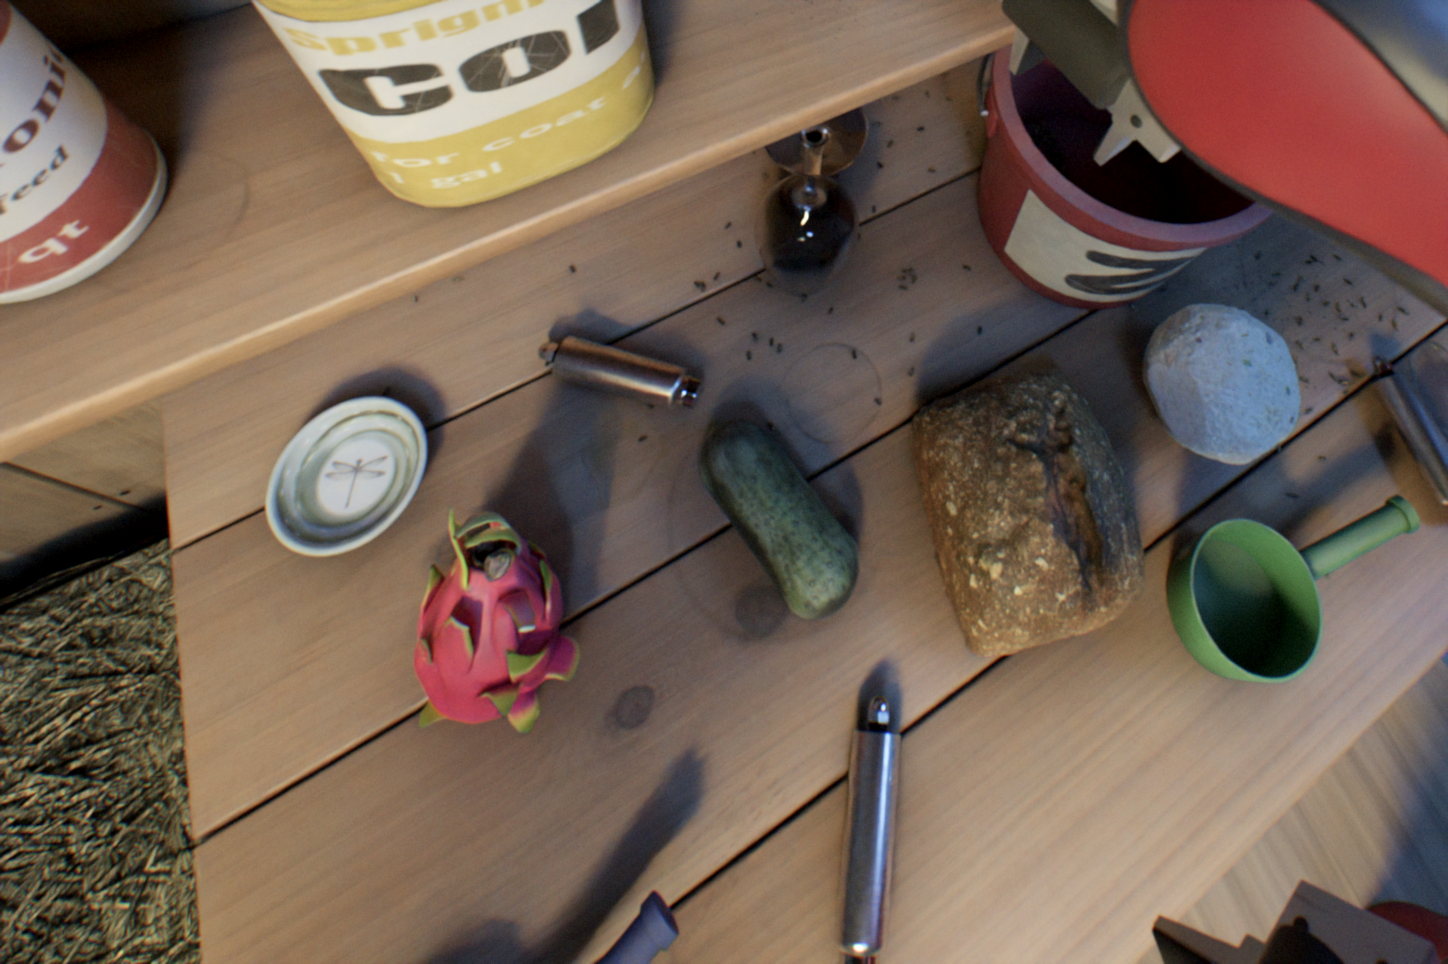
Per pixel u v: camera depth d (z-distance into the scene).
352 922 0.491
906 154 0.836
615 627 0.587
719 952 0.502
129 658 0.706
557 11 0.367
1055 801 0.561
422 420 0.646
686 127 0.488
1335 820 0.691
